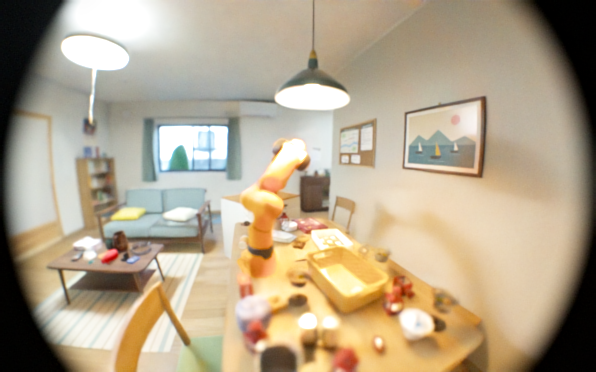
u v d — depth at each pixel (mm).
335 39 1638
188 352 576
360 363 386
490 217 769
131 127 3200
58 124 1778
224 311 1314
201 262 2003
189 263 1939
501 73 649
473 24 717
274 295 636
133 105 3143
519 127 612
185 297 1395
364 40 1604
